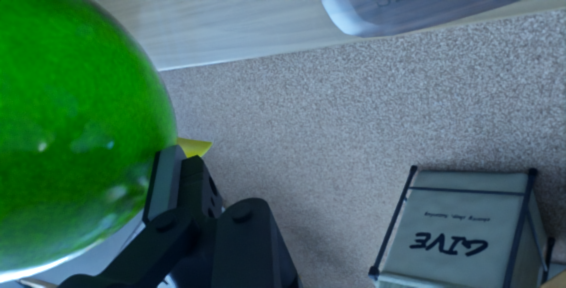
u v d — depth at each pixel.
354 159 1.827
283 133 1.899
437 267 1.429
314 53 1.522
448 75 1.372
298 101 1.721
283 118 1.829
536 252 1.574
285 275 0.113
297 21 0.343
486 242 1.423
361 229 2.178
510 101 1.351
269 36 0.364
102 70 0.132
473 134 1.491
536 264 1.594
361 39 0.330
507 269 1.320
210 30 0.388
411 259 1.492
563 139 1.372
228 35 0.383
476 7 0.234
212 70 1.803
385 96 1.527
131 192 0.149
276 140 1.954
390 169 1.780
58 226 0.132
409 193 1.837
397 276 1.443
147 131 0.147
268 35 0.364
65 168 0.125
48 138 0.120
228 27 0.376
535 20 1.162
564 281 1.288
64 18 0.129
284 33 0.356
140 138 0.144
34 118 0.118
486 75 1.322
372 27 0.265
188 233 0.113
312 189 2.109
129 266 0.108
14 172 0.118
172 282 0.119
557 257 1.749
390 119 1.592
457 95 1.409
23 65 0.117
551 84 1.264
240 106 1.891
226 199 2.543
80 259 2.198
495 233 1.428
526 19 1.169
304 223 2.367
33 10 0.124
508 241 1.390
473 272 1.377
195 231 0.115
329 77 1.570
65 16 0.130
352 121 1.676
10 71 0.116
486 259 1.387
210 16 0.376
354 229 2.204
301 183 2.111
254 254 0.097
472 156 1.560
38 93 0.119
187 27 0.397
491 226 1.448
